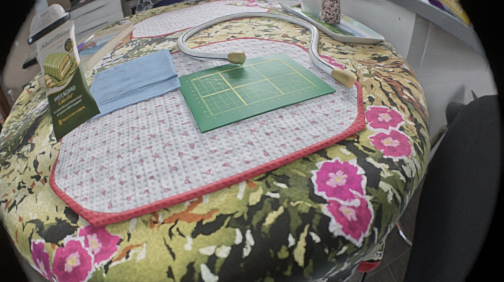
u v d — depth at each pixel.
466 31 0.234
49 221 0.150
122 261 0.136
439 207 0.221
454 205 0.184
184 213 0.176
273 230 0.154
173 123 0.252
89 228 0.158
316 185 0.184
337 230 0.149
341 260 0.148
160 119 0.258
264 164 0.208
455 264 0.129
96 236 0.154
